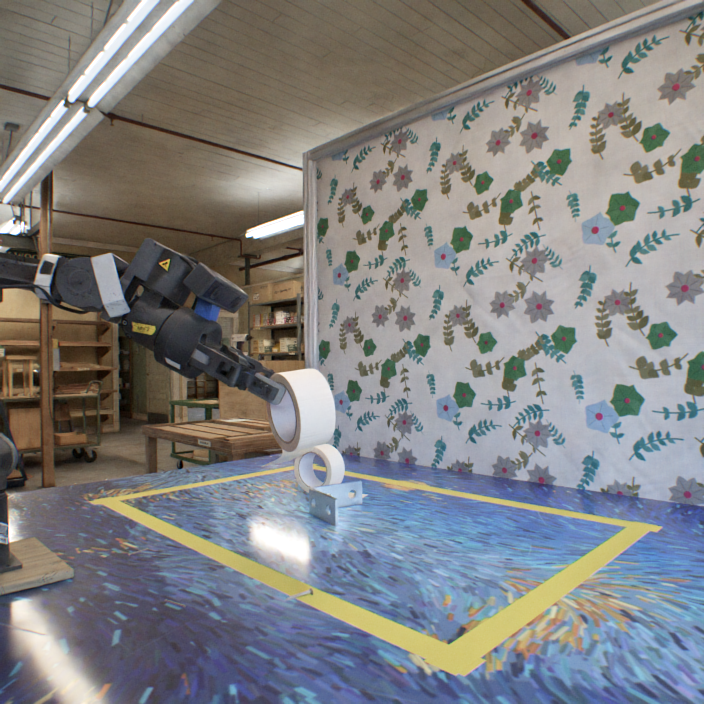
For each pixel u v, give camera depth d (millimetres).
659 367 926
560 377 1054
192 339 611
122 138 4897
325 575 626
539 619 505
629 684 394
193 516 878
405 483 1104
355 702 384
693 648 440
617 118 971
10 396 5749
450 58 3679
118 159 5395
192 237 8825
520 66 1082
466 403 1208
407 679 412
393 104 4356
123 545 734
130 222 7474
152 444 2794
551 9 3133
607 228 987
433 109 1237
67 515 882
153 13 2367
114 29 2466
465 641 468
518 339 1117
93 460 6234
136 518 866
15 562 621
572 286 1036
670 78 905
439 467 1261
